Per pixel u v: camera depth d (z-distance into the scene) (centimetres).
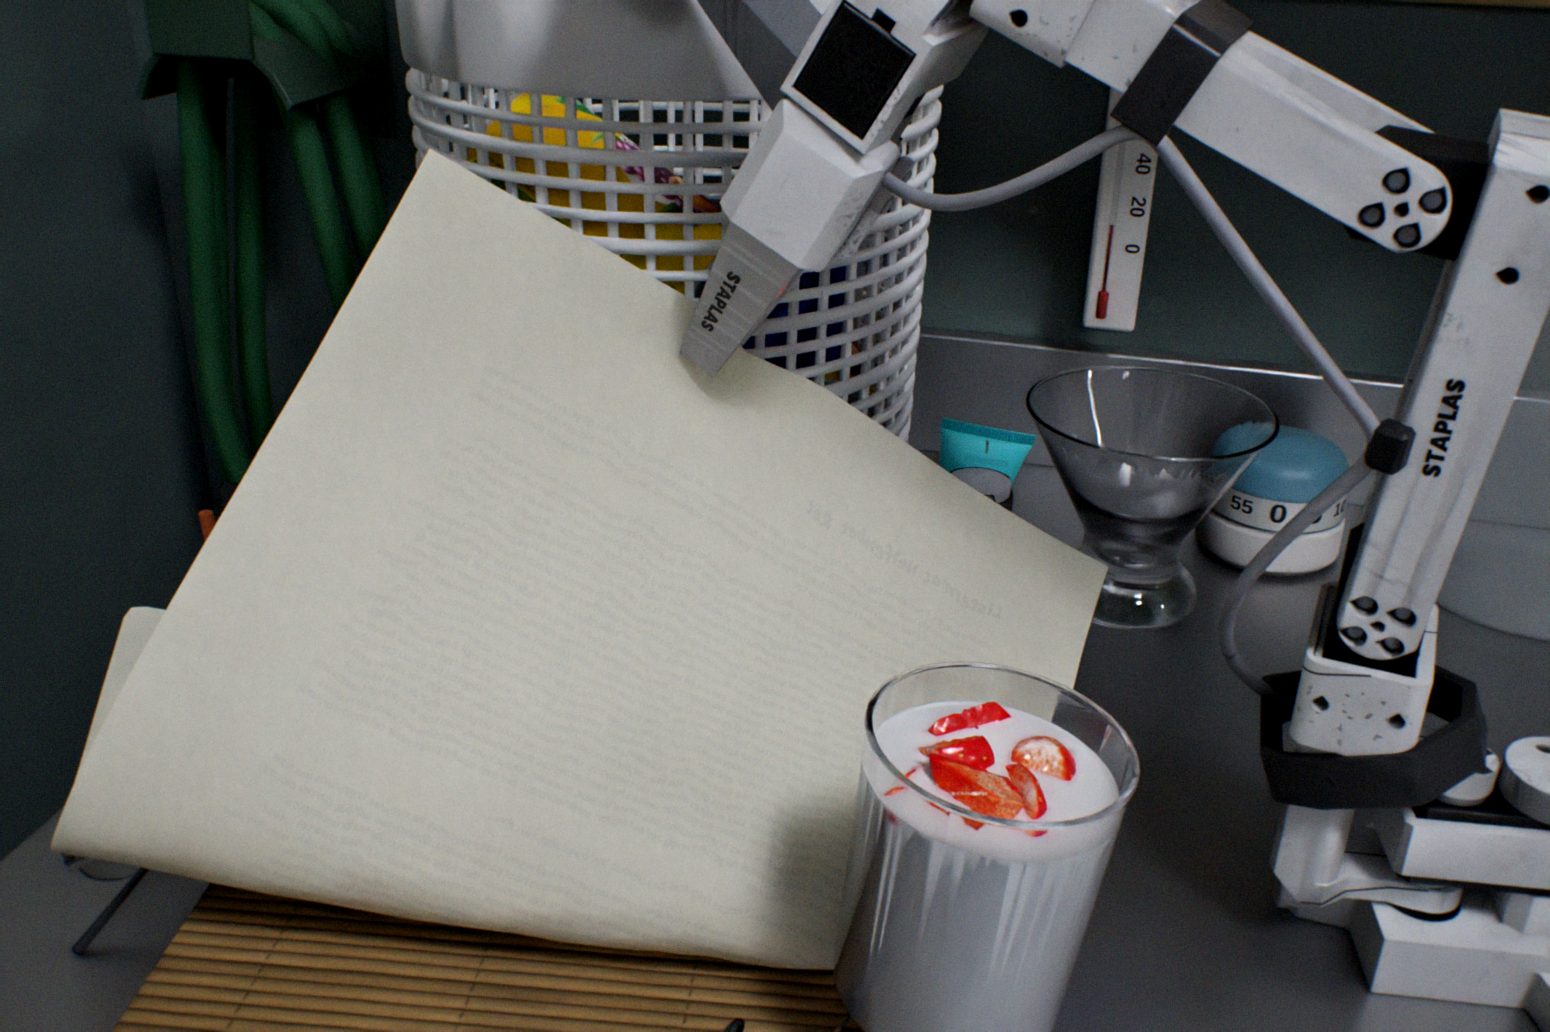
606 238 49.5
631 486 47.4
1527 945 43.3
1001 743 37.2
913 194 40.7
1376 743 40.9
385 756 42.6
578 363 46.5
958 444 57.7
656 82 46.7
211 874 42.1
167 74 75.9
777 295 44.6
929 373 79.0
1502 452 72.4
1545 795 41.5
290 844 41.7
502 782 43.1
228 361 86.8
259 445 90.3
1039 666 50.9
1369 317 72.9
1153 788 53.5
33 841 49.9
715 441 48.5
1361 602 39.9
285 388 93.4
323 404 44.8
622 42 46.2
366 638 43.8
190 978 43.8
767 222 41.5
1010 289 77.4
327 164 77.8
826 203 40.6
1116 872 49.3
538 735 44.1
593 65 46.7
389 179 84.9
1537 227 34.1
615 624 46.4
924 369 79.0
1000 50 72.4
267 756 41.9
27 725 84.8
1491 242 34.6
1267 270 73.3
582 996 43.4
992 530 52.1
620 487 47.3
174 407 93.9
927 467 51.3
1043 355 76.8
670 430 47.9
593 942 43.0
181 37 72.5
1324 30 67.9
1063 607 52.2
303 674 42.9
